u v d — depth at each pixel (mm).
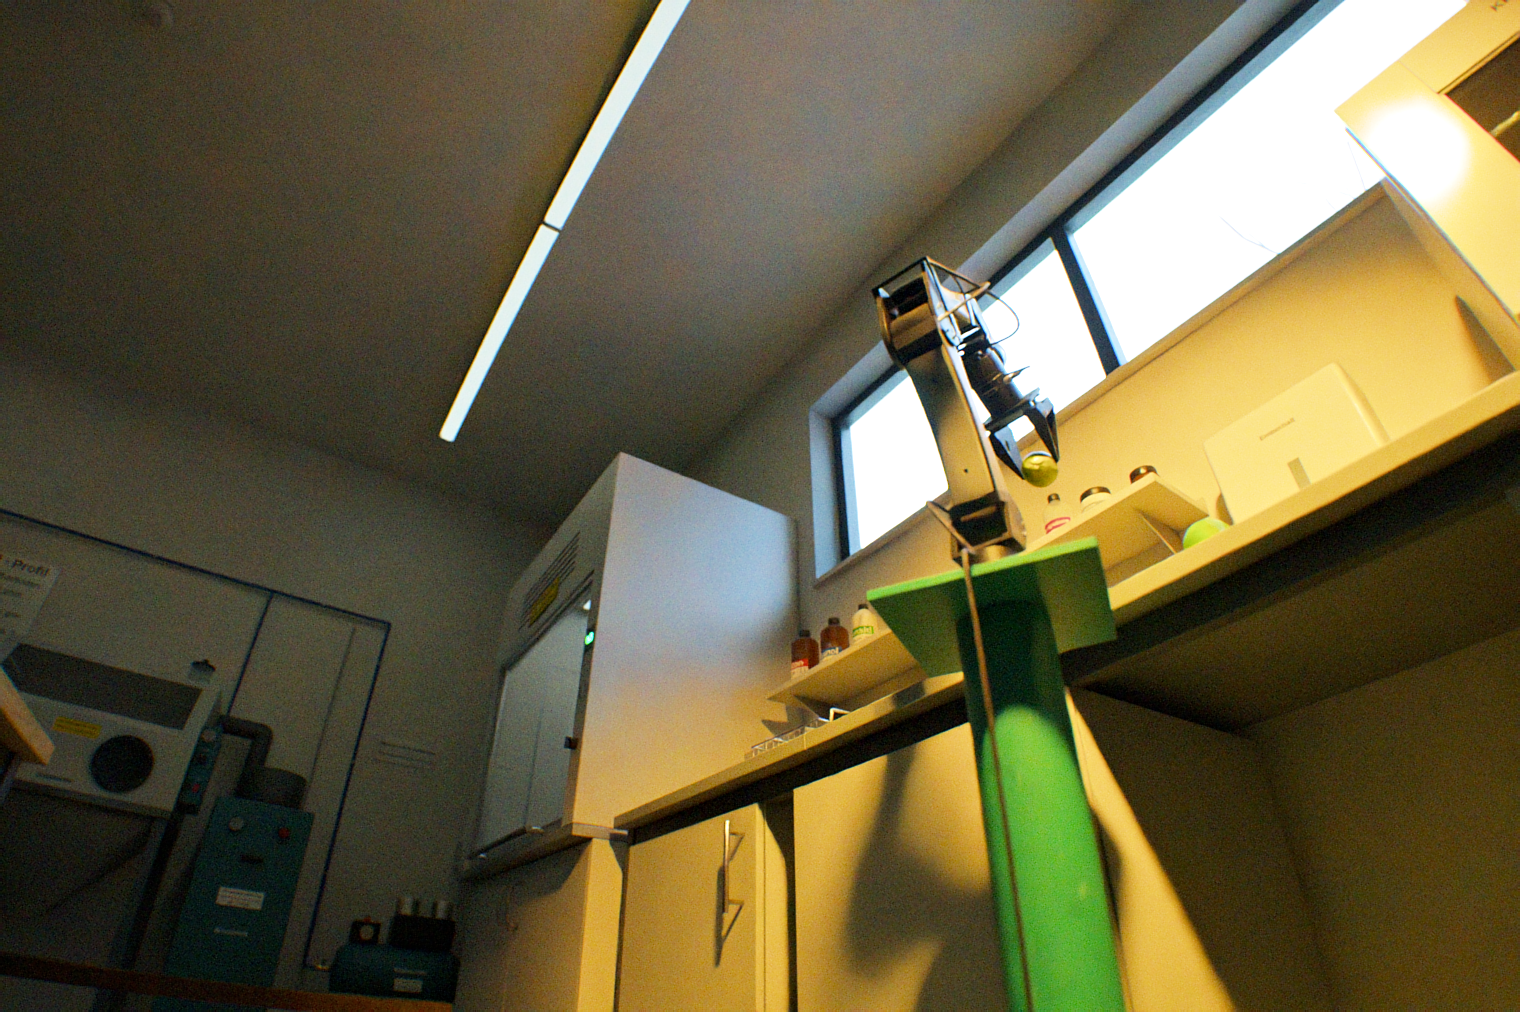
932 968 955
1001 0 2171
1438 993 911
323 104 2391
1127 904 813
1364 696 1138
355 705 3449
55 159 2462
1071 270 2245
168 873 2684
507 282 3064
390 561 3898
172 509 3345
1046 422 1130
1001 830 650
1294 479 1236
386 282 3038
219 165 2547
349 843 3143
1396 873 1012
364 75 2320
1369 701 1129
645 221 2843
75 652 2557
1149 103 2043
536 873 2140
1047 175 2295
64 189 2567
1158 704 1167
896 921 1038
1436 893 959
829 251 2967
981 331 1193
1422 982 932
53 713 2295
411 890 3196
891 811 1125
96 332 3179
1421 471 661
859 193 2751
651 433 3870
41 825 2187
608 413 3741
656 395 3640
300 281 3011
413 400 3636
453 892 3295
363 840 3183
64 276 2906
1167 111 2060
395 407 3674
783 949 1305
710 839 1523
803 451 3058
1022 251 2475
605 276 3054
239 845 2591
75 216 2670
